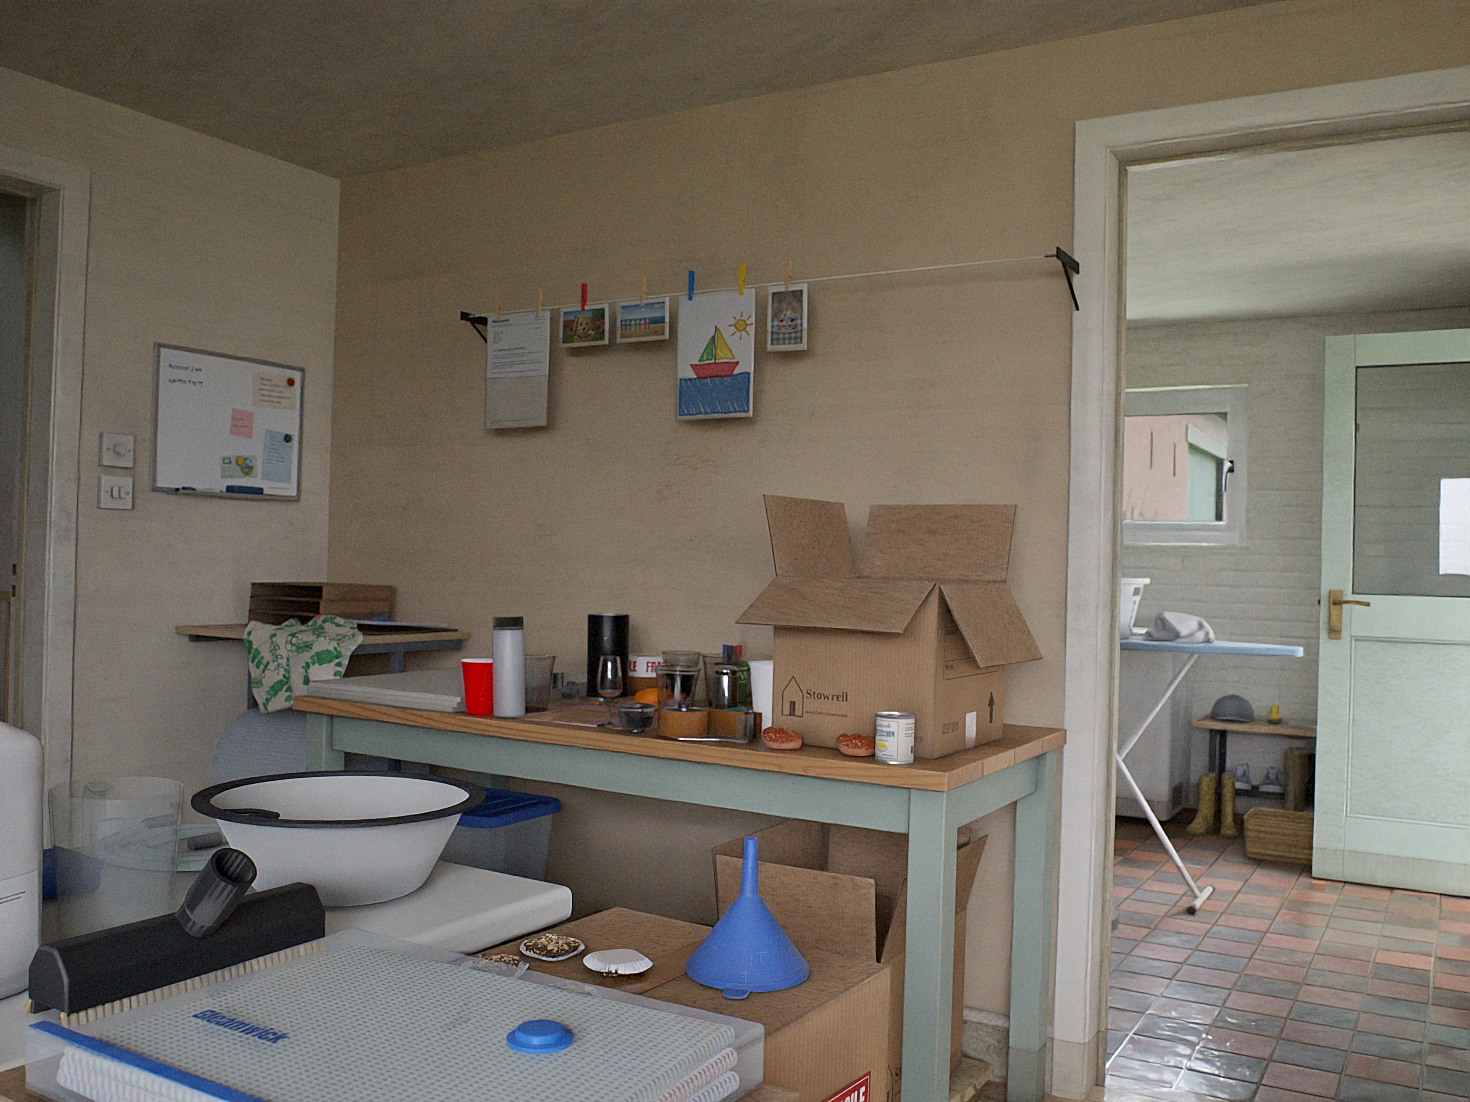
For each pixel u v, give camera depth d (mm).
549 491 3379
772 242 3037
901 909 2199
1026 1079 2552
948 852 2078
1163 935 3796
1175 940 3746
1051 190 2681
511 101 3139
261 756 3283
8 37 2756
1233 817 5317
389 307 3712
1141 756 5417
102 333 3176
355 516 3767
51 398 3063
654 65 2888
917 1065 2073
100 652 3188
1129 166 2678
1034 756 2430
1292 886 4425
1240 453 5901
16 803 1005
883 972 1178
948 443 2792
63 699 3084
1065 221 2664
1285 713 5668
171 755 3371
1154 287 5186
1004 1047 2676
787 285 2836
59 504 3073
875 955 2186
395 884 1321
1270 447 5726
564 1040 809
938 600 2173
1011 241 2726
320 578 3807
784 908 2269
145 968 1003
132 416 3255
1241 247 4494
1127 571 6055
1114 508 2682
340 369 3816
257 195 3577
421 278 3647
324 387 3806
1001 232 2738
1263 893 4313
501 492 3467
